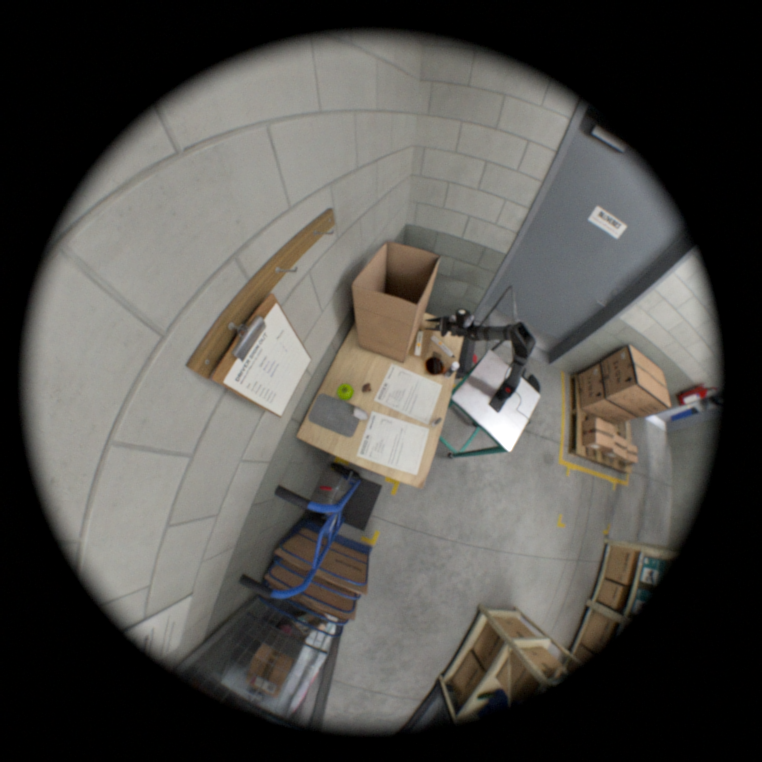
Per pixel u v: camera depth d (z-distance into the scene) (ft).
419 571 4.263
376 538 4.683
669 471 4.174
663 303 2.284
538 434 5.612
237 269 1.106
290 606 3.366
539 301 5.217
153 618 0.632
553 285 4.508
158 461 0.895
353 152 1.494
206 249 0.834
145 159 0.308
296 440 3.067
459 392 3.233
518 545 4.309
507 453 5.448
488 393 3.214
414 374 3.286
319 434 2.942
